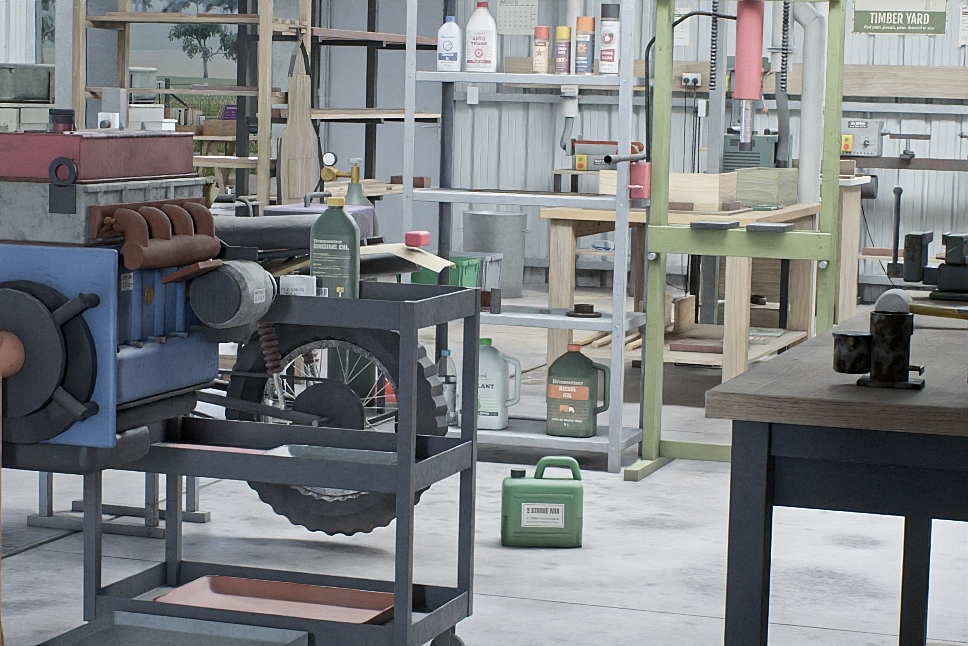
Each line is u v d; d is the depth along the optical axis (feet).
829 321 24.708
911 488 9.769
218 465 15.712
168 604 15.934
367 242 20.858
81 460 12.844
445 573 19.851
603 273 49.561
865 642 17.709
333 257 16.208
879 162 45.930
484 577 19.729
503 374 26.024
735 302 29.924
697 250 24.972
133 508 22.062
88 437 12.691
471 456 16.459
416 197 25.777
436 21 50.145
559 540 21.069
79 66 31.327
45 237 12.749
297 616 16.340
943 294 14.399
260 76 30.462
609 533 21.839
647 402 25.371
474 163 50.207
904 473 9.773
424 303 15.346
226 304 13.744
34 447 12.930
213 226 13.714
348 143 51.076
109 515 22.115
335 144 51.179
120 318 13.098
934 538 21.989
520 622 18.093
